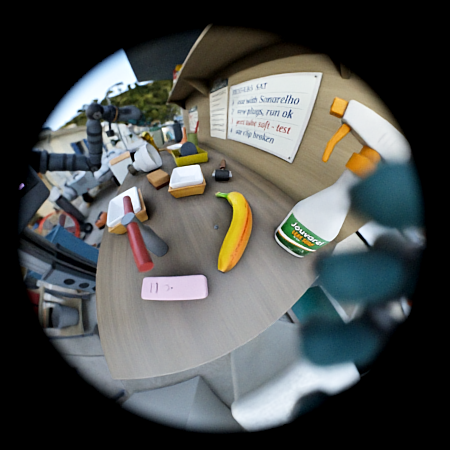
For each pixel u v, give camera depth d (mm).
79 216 1117
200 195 268
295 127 164
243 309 123
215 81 243
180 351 83
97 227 1184
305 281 142
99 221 1081
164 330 98
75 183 941
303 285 138
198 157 389
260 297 132
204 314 118
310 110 111
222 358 496
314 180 198
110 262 146
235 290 139
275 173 300
